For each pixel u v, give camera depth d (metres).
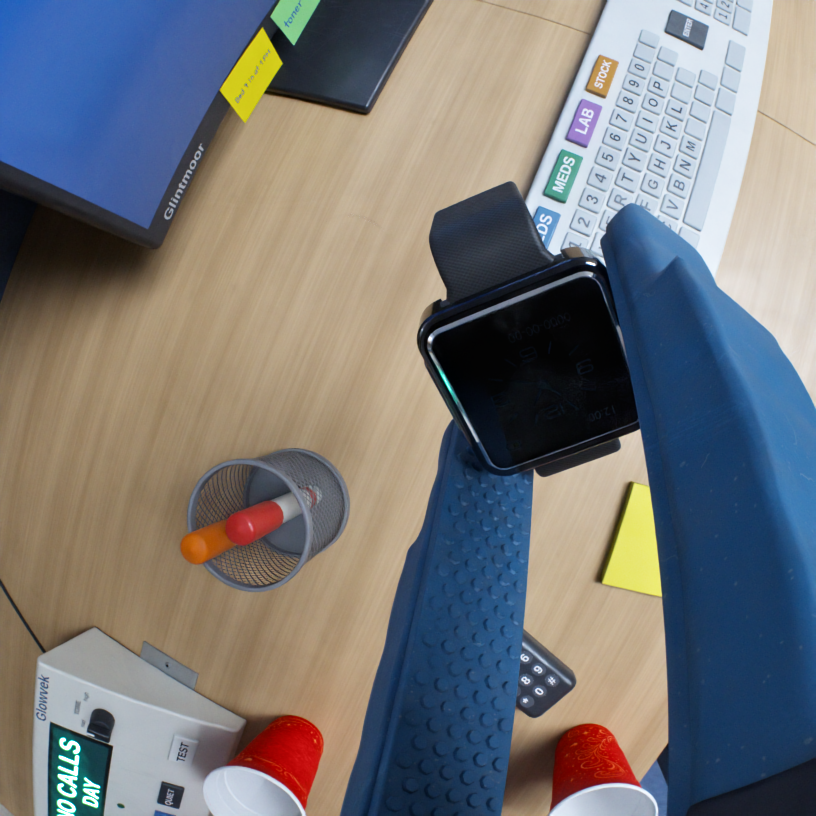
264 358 0.432
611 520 0.401
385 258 0.419
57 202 0.247
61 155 0.231
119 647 0.448
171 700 0.416
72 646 0.411
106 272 0.451
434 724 0.092
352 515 0.426
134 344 0.448
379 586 0.425
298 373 0.429
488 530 0.131
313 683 0.434
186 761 0.407
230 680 0.444
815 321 0.375
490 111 0.405
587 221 0.379
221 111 0.344
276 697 0.439
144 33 0.234
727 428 0.052
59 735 0.376
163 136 0.302
